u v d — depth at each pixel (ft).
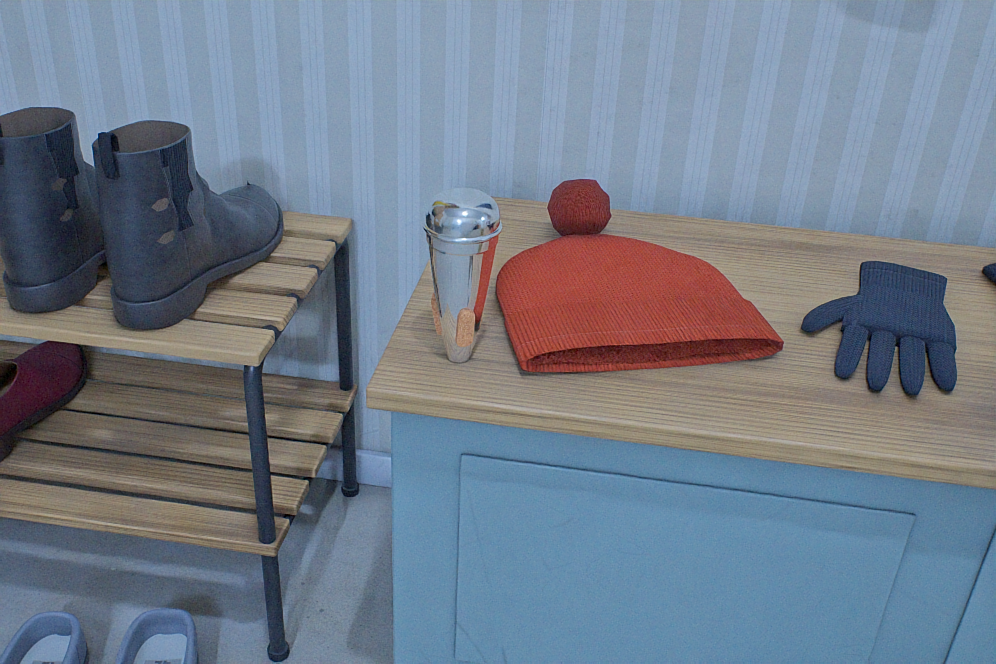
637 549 2.782
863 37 3.284
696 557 2.764
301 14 3.537
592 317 2.744
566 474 2.691
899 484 2.558
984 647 2.763
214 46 3.646
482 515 2.809
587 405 2.533
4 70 3.824
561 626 2.974
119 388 4.111
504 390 2.575
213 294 3.274
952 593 2.704
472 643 3.069
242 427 3.956
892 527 2.611
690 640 2.921
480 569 2.912
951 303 3.086
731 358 2.742
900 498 2.579
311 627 3.800
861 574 2.704
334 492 4.469
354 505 4.401
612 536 2.773
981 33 3.223
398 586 3.016
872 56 3.309
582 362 2.676
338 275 3.897
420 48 3.531
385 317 4.108
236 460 3.763
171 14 3.611
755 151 3.527
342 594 3.950
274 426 3.938
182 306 3.101
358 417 4.386
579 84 3.506
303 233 3.724
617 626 2.939
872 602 2.746
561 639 3.001
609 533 2.769
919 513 2.592
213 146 3.845
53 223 3.021
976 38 3.233
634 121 3.541
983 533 2.592
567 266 3.055
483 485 2.755
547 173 3.688
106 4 3.631
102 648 3.674
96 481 3.634
